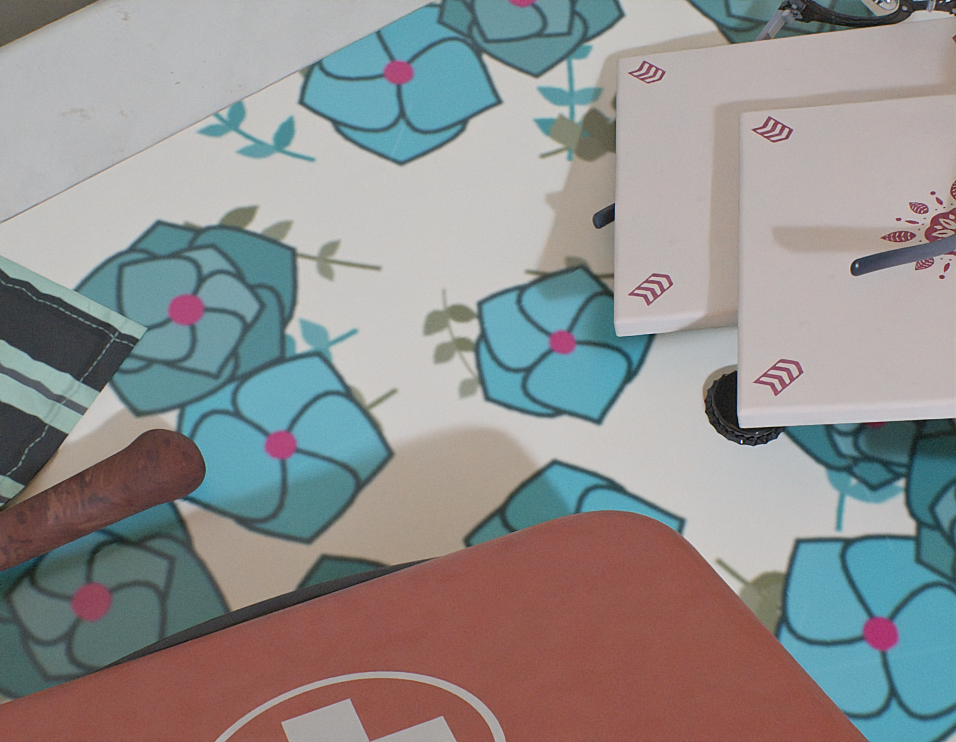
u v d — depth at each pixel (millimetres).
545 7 717
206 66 696
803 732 427
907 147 612
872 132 622
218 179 667
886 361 546
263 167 671
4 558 571
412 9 715
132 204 660
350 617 504
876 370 544
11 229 652
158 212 659
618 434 621
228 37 703
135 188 664
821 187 607
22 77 689
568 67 702
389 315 641
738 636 465
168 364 627
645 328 595
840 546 604
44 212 656
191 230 655
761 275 583
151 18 706
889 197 597
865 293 568
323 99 688
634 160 650
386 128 683
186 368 626
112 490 578
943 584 598
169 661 500
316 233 657
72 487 577
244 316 638
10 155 670
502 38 708
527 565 511
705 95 668
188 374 625
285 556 592
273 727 465
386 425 619
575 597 493
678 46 710
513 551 519
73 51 696
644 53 707
